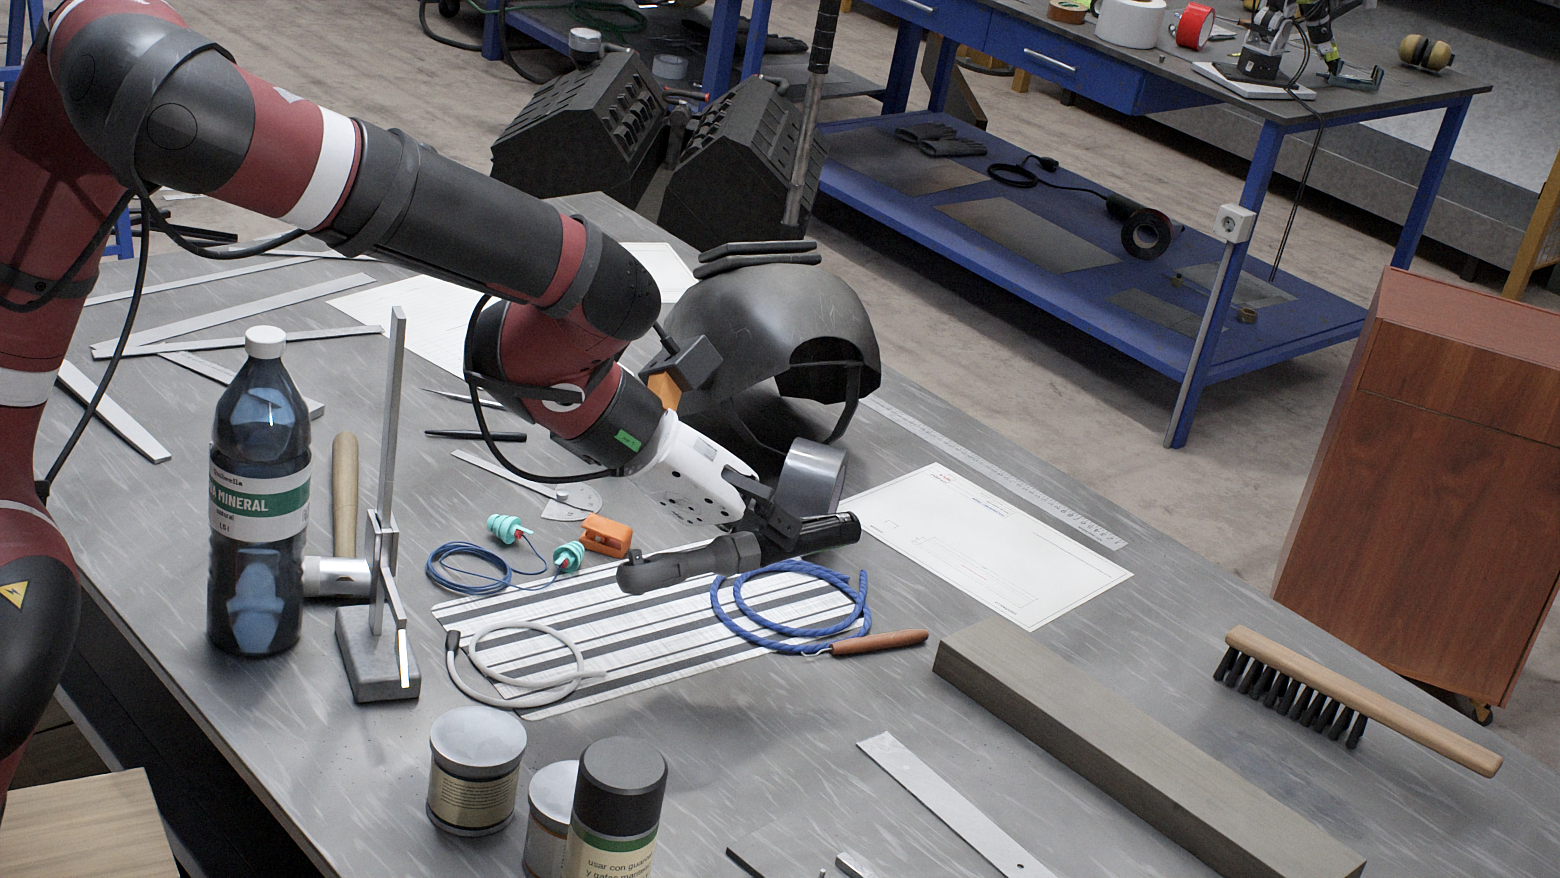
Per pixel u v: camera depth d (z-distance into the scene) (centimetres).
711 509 159.9
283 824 151.7
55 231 133.1
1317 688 179.4
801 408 226.7
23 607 125.0
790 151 417.4
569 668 169.4
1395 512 343.7
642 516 196.7
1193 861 159.4
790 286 204.2
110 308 219.8
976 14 464.9
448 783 144.7
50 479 143.4
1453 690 353.8
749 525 167.6
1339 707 185.6
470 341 148.8
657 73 580.8
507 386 149.2
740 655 175.9
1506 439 330.4
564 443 159.8
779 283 204.3
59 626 126.8
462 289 241.6
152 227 462.4
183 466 190.2
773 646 177.3
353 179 124.6
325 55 611.9
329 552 180.3
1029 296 471.3
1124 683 183.0
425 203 128.0
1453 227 594.6
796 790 159.1
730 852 149.6
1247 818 159.7
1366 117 431.7
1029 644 179.2
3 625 124.0
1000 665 175.0
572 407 150.4
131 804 159.5
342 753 153.4
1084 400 463.0
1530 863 167.3
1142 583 201.6
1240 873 156.7
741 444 215.4
